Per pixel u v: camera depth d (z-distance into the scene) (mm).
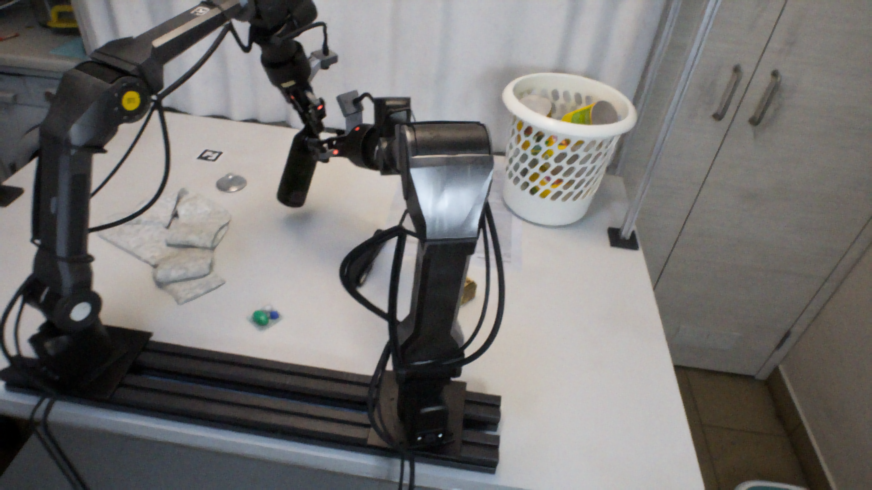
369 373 880
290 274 1041
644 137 1464
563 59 1286
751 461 1733
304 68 912
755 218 1576
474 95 1359
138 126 1422
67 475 807
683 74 954
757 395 1940
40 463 1315
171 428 777
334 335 935
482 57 1297
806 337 1810
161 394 781
